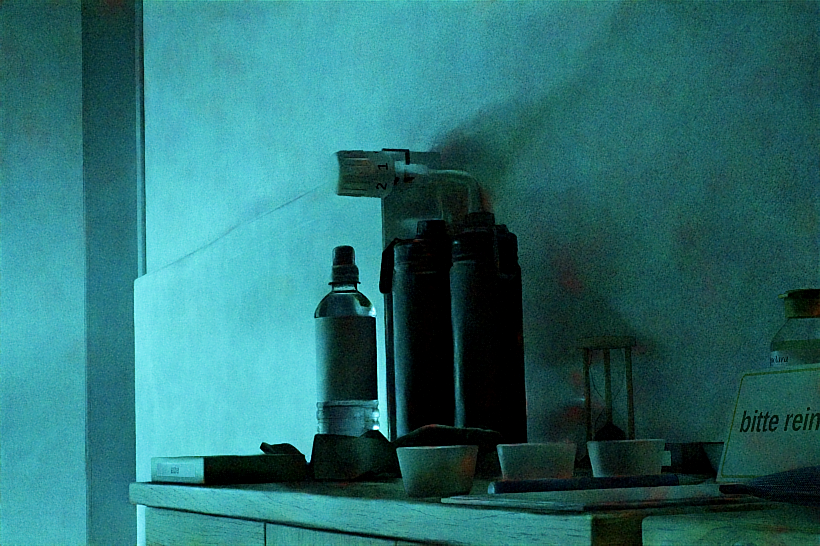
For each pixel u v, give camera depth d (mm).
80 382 4179
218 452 2469
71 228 4214
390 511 897
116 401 4176
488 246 1587
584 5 1570
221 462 1377
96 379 4163
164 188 3352
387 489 1088
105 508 4136
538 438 1658
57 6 4264
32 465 4112
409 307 1637
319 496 1021
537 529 720
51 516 4115
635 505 696
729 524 574
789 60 1245
